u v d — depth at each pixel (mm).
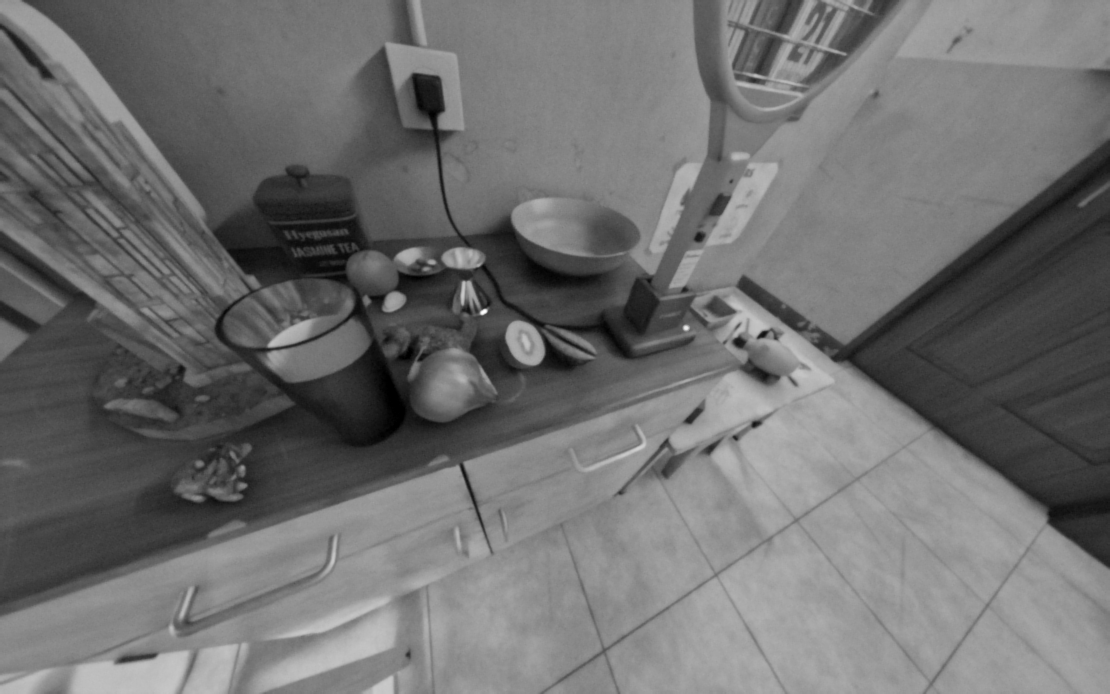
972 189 1113
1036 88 964
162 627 291
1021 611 882
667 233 771
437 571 640
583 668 687
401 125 413
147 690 570
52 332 299
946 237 1191
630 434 448
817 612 818
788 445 1199
